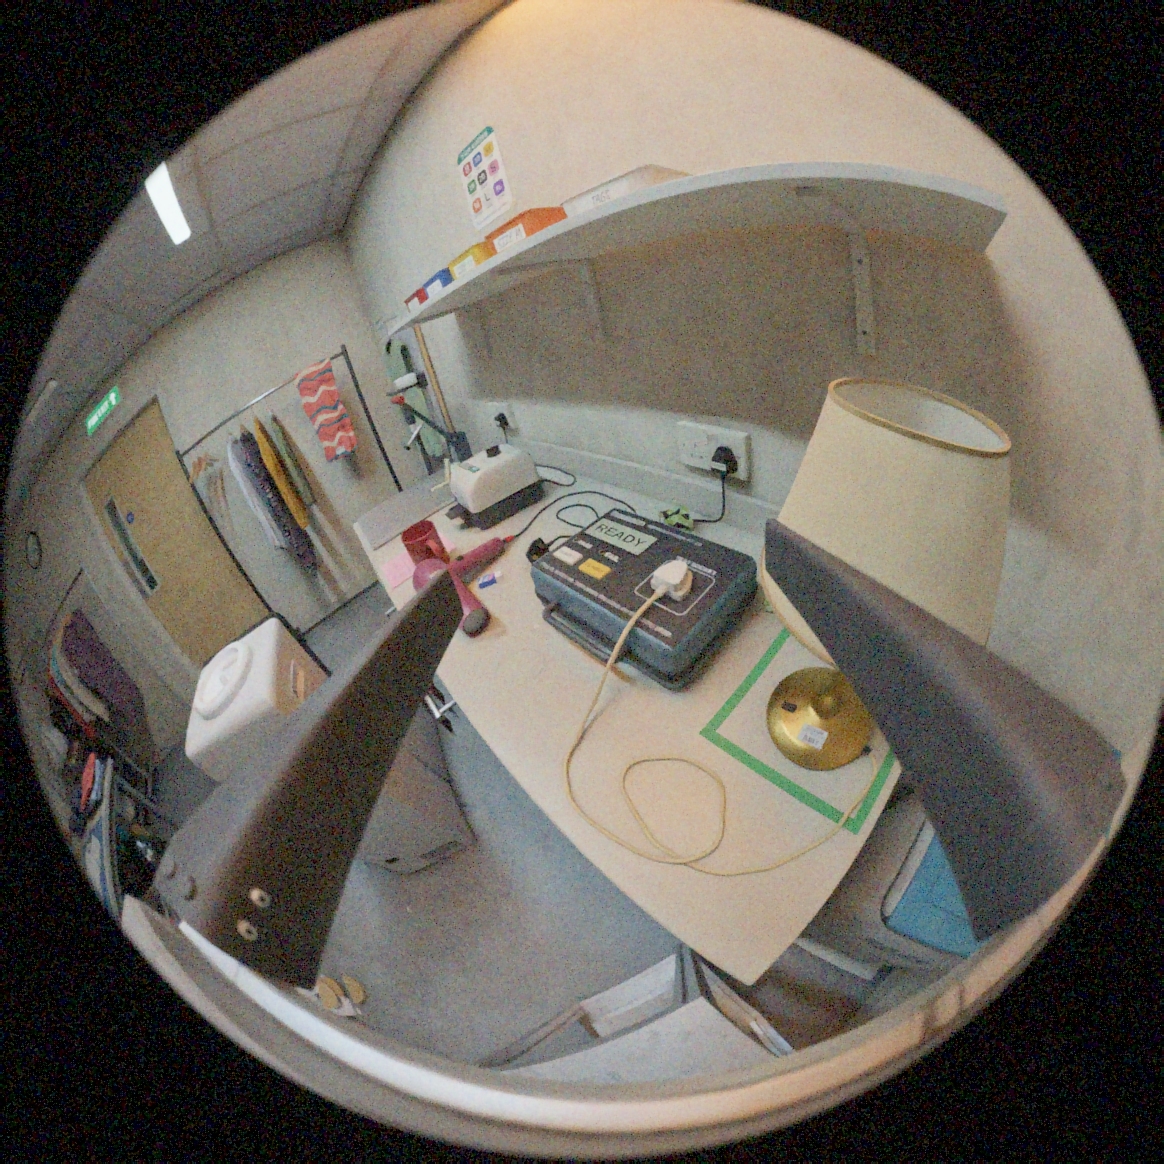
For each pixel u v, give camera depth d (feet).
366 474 7.265
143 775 3.327
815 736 1.147
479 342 3.439
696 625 1.431
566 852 3.396
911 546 0.493
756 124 0.661
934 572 0.476
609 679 1.675
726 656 1.630
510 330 2.963
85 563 2.395
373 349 6.210
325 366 5.029
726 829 1.056
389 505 3.797
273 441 5.536
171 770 4.209
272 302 4.199
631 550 1.857
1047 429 0.580
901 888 0.818
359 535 3.522
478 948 2.505
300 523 5.244
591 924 2.691
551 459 3.584
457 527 3.103
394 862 2.972
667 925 0.830
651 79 0.647
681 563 1.581
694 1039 0.497
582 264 1.909
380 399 6.809
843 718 1.148
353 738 0.183
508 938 2.613
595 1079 0.373
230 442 4.121
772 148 0.736
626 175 0.861
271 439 5.218
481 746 4.651
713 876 0.934
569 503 3.001
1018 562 0.947
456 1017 1.705
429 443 5.601
